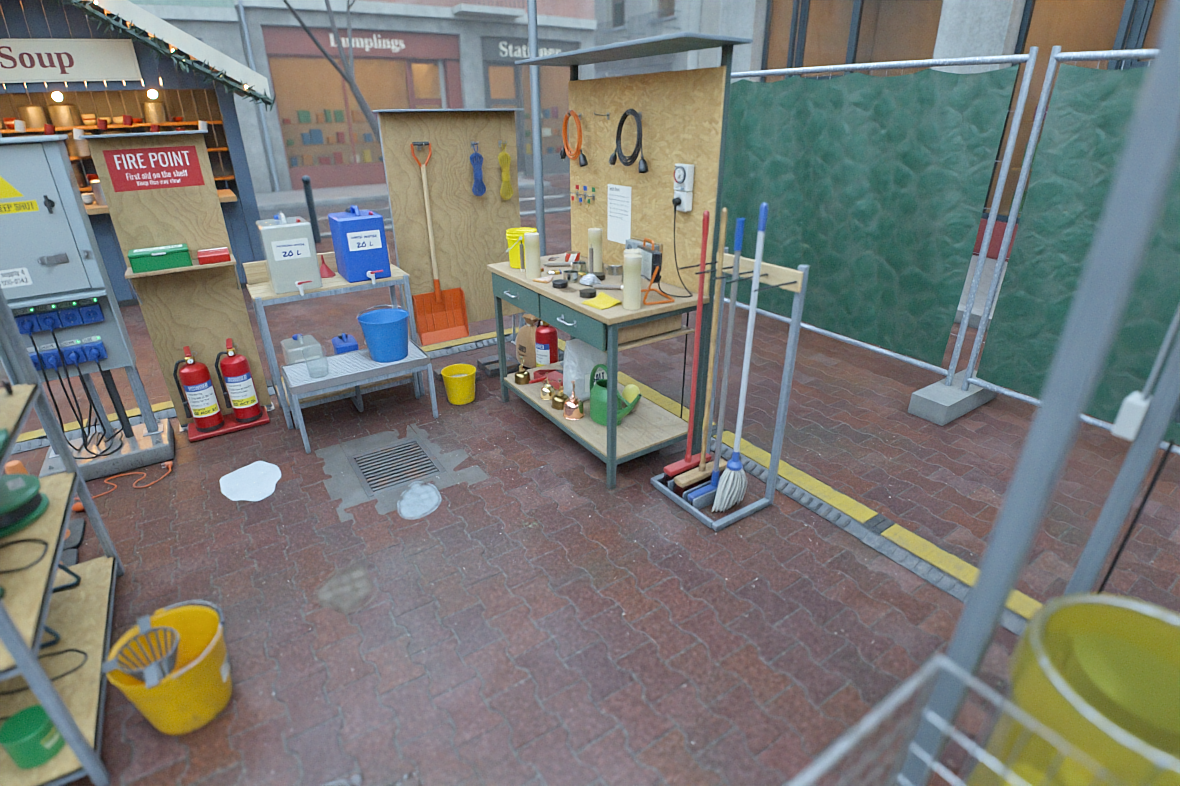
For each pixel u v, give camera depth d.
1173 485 2.816
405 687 1.854
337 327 5.109
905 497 2.767
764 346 4.610
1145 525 2.538
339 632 2.057
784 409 2.509
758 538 2.511
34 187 2.453
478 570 2.346
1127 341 2.782
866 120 3.617
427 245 3.863
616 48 2.443
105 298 2.817
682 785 1.570
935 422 3.433
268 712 1.767
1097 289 0.802
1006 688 1.816
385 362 3.306
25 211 2.463
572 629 2.070
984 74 3.004
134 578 2.292
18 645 1.308
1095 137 2.701
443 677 1.889
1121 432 1.499
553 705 1.797
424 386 3.963
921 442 3.235
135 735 1.686
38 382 1.939
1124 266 0.770
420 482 2.918
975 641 1.085
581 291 2.722
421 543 2.497
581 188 3.378
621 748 1.669
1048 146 2.849
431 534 2.551
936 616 2.097
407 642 2.017
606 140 3.074
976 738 1.670
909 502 2.730
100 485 2.892
